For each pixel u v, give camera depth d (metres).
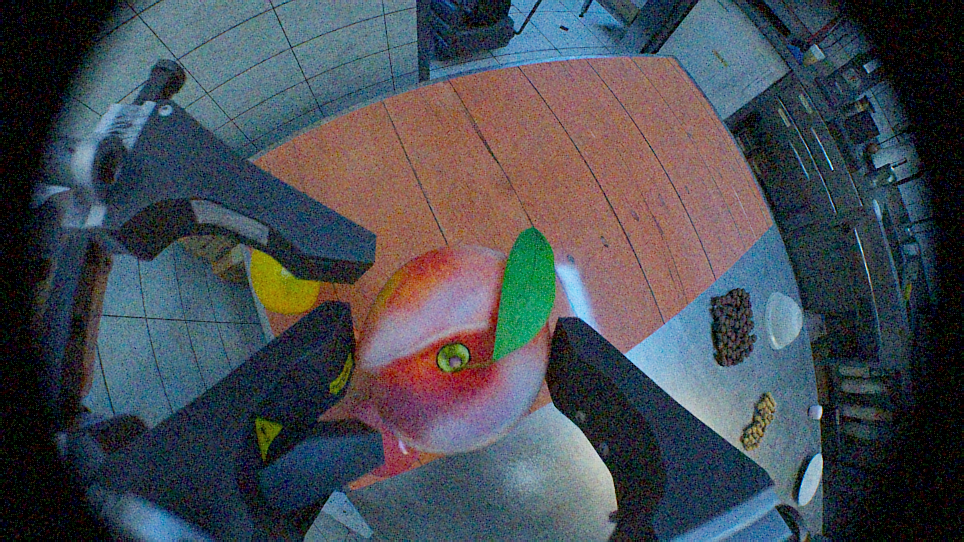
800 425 0.302
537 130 0.295
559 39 1.477
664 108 0.339
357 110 0.271
